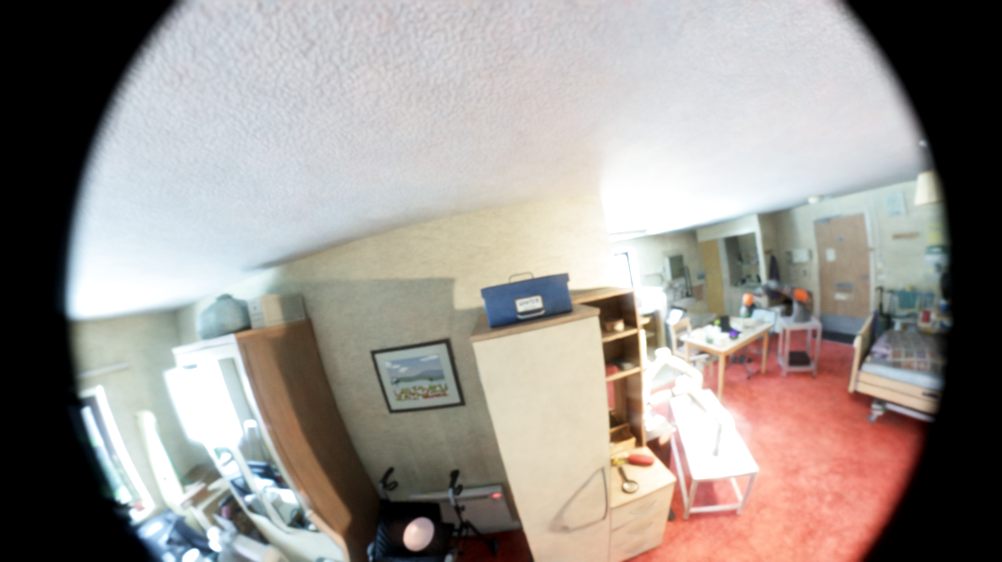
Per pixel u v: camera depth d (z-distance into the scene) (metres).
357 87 0.282
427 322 1.220
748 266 3.774
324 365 1.184
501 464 1.282
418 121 0.431
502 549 1.132
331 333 1.182
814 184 1.071
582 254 1.261
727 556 0.586
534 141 0.620
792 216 2.498
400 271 1.199
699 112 0.464
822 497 0.486
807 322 1.612
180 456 0.697
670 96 0.413
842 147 0.425
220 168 0.274
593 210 1.256
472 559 1.059
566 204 1.244
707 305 4.601
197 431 0.970
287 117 0.270
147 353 0.682
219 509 0.560
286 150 0.347
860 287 1.433
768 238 2.931
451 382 1.235
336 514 0.798
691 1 0.155
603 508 0.778
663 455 1.413
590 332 0.733
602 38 0.264
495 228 1.224
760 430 1.360
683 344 3.402
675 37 0.236
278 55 0.154
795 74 0.211
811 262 2.297
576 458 0.753
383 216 0.945
